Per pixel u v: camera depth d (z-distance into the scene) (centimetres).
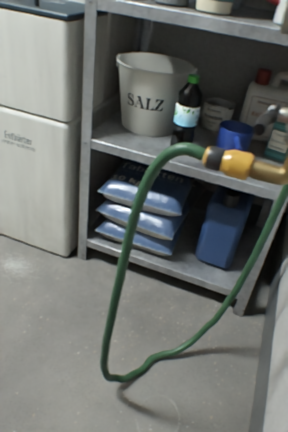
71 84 98.5
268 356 95.2
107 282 124.8
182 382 98.7
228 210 111.5
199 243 121.6
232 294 93.0
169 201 112.6
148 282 127.1
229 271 122.8
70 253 132.5
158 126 111.1
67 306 114.6
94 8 88.0
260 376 97.3
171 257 125.0
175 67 117.6
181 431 88.5
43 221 125.3
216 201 113.7
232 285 117.6
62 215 120.9
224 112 118.8
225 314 119.6
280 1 80.9
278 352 85.4
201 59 129.9
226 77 130.0
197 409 93.3
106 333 73.2
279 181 47.4
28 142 110.9
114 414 89.8
